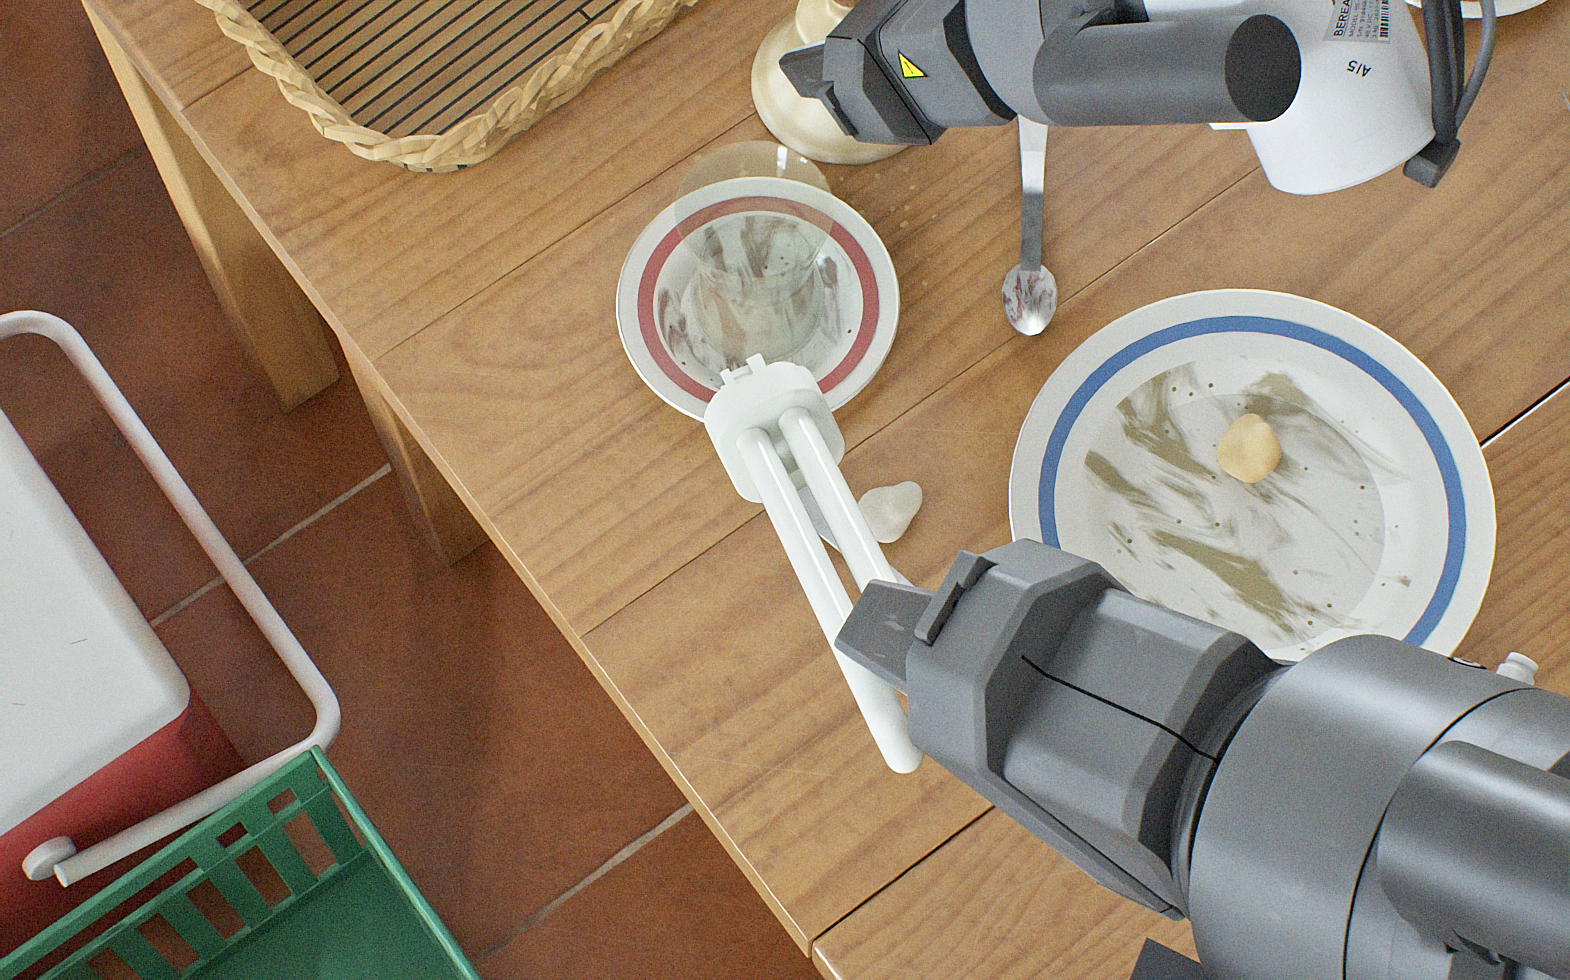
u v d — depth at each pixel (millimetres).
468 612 1827
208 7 1076
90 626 1519
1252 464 1041
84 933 1702
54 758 1491
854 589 1040
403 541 1849
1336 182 886
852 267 1081
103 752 1507
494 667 1811
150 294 1929
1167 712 561
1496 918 468
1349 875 516
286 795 1777
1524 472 1055
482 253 1102
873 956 982
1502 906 466
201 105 1133
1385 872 487
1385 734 527
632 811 1769
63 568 1534
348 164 1120
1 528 1544
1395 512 1040
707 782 1010
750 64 1136
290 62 1082
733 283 1089
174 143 1541
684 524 1052
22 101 1996
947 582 591
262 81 1137
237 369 1904
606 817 1768
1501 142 1115
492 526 1055
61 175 1970
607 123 1126
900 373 1077
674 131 1124
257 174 1119
